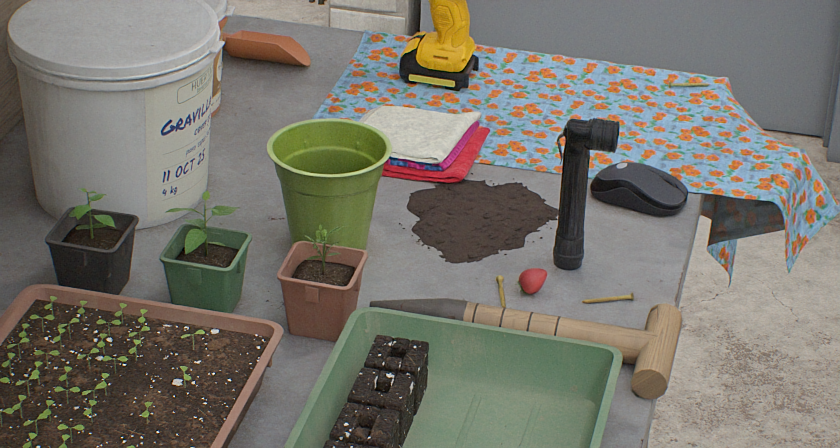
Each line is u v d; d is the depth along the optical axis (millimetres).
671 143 2109
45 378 1609
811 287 3549
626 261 1893
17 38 1848
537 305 1818
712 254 2323
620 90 2218
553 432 1638
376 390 1618
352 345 1672
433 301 1758
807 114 4038
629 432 1649
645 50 4052
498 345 1681
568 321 1736
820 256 3646
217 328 1682
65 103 1832
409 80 2208
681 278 1871
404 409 1597
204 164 1944
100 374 1616
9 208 1937
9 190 1969
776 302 3500
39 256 1860
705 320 3439
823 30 3941
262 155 2053
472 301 1819
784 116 4052
